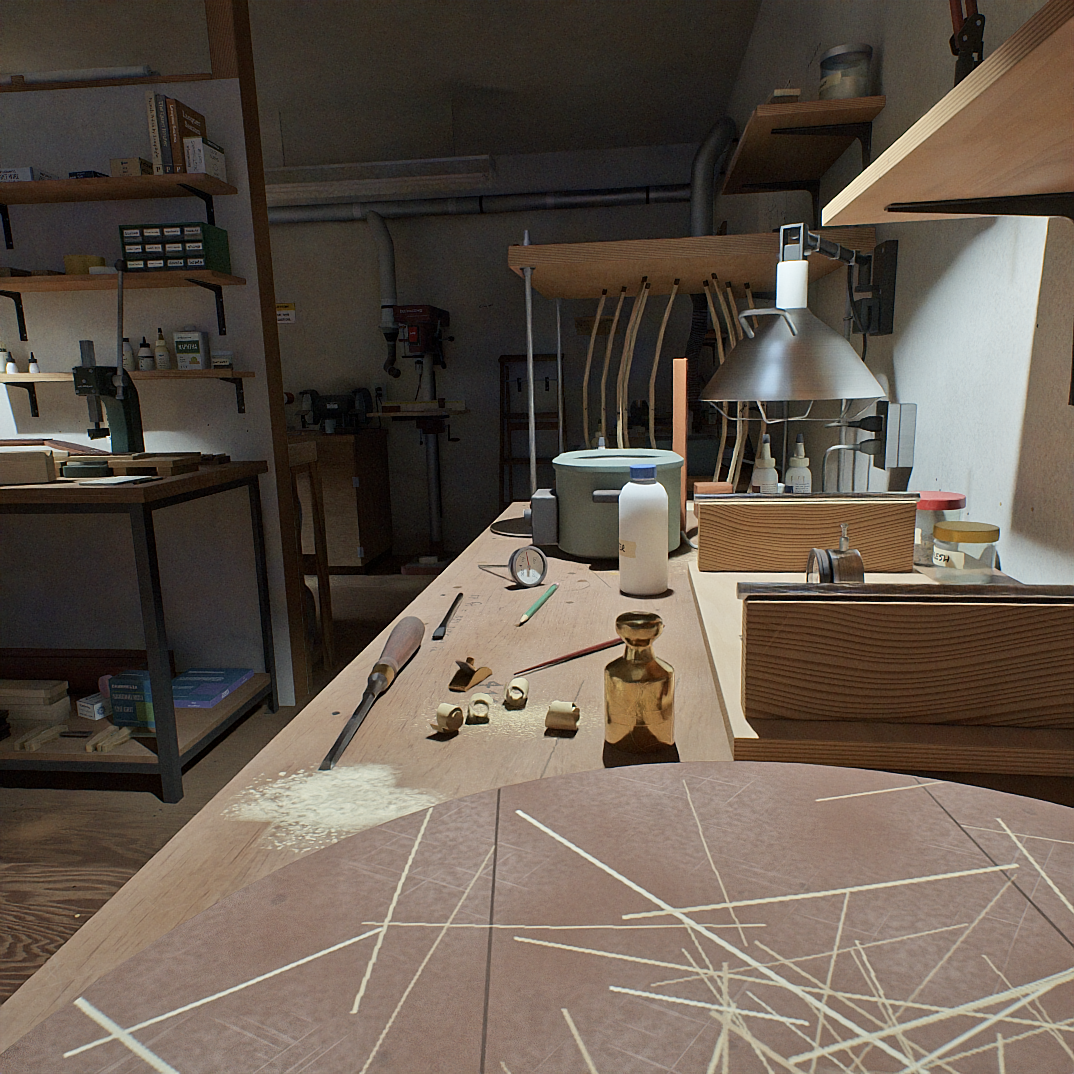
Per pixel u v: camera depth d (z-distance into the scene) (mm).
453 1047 276
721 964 311
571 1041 278
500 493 5191
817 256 1591
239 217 2619
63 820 2194
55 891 1888
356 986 303
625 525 910
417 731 574
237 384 2708
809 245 1186
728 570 943
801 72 2261
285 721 2791
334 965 314
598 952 318
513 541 1247
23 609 2988
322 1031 283
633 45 3351
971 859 372
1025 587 508
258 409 2732
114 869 1965
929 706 521
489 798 431
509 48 3346
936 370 1228
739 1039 277
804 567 931
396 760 531
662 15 3086
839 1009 289
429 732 572
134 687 2420
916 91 1326
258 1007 294
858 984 301
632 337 1994
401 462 5335
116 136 2620
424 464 5317
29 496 2114
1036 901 343
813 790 432
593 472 1047
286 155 4802
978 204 813
